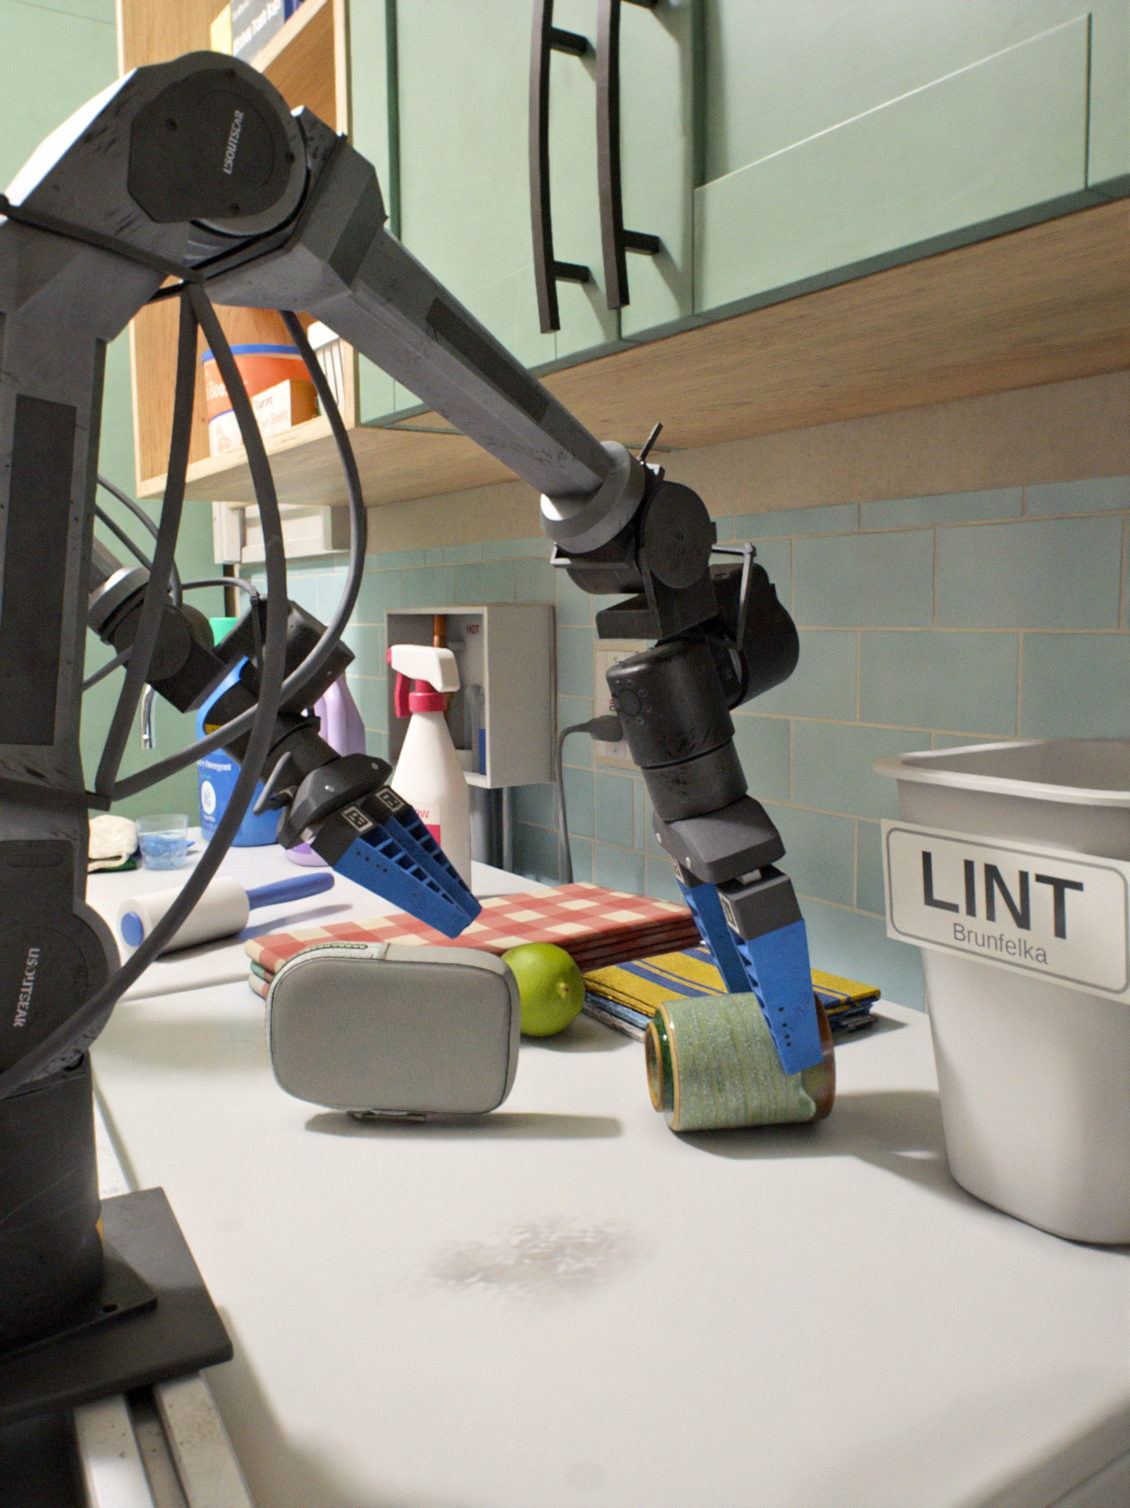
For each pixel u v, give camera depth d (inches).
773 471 41.26
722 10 23.57
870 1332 18.56
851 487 38.38
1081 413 31.53
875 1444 16.03
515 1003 26.06
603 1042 31.29
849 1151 24.81
